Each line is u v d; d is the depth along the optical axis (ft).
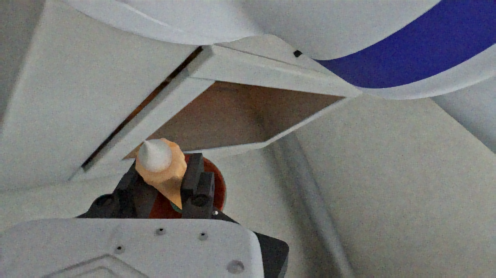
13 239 0.316
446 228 3.724
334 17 0.316
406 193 4.021
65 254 0.299
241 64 1.492
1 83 1.234
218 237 0.332
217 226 0.347
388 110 4.098
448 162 3.674
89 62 1.131
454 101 0.486
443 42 0.297
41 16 0.840
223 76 1.544
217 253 0.312
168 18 0.372
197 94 1.635
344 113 4.489
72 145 1.805
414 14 0.280
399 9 0.280
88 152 2.023
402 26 0.296
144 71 1.351
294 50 2.028
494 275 3.372
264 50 1.687
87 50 1.061
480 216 3.468
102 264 0.290
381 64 0.361
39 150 1.677
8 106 1.177
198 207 0.449
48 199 2.469
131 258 0.299
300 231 4.928
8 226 2.156
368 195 4.351
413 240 3.992
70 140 1.726
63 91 1.237
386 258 4.236
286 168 5.191
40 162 1.847
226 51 1.388
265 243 0.418
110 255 0.304
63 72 1.119
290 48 1.990
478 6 0.256
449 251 3.708
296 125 3.529
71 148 1.842
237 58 1.436
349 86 2.716
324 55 0.406
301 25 0.353
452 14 0.269
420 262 3.944
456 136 3.598
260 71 1.660
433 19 0.279
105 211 0.436
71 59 1.069
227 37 0.453
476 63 0.307
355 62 0.382
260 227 4.275
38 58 0.986
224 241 0.328
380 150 4.203
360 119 4.348
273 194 4.817
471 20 0.269
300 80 2.055
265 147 5.211
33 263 0.286
